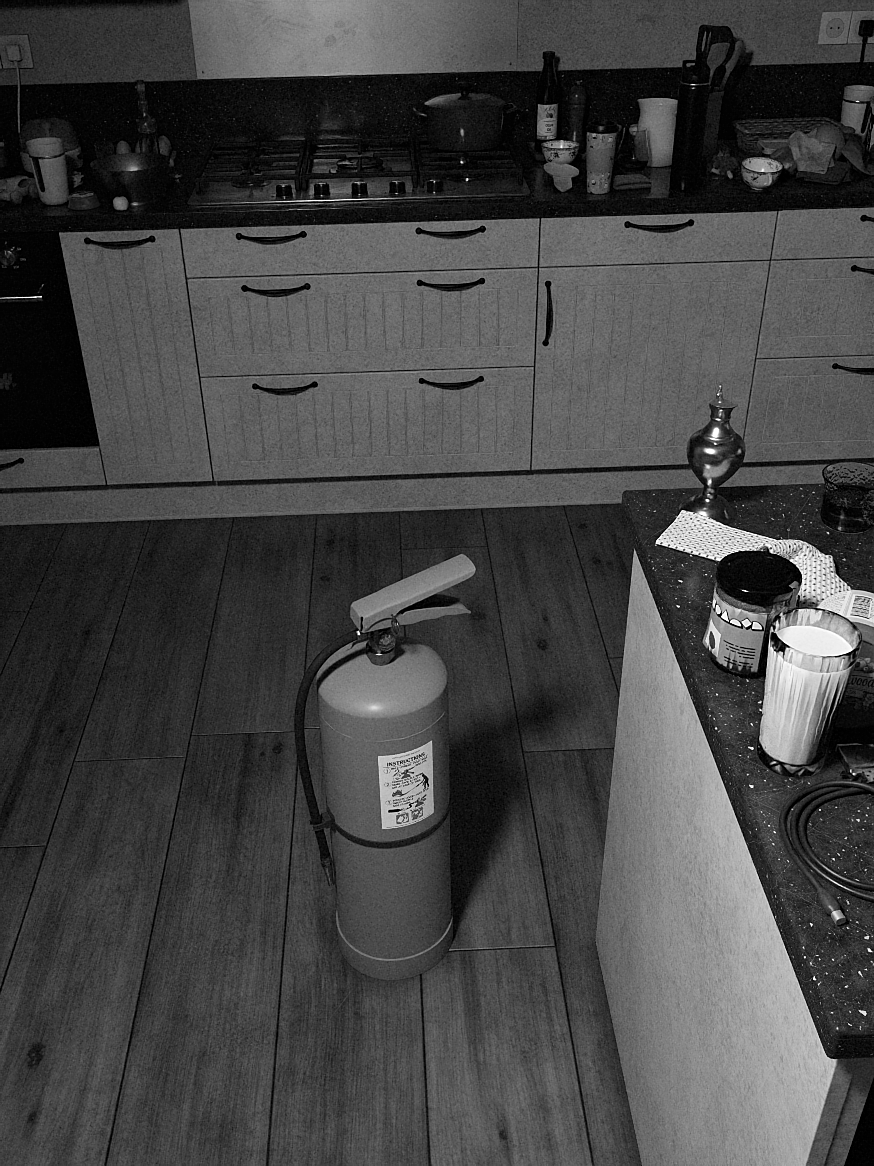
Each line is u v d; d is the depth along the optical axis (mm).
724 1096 1226
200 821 2306
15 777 2425
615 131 2759
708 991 1276
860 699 1103
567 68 3202
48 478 3176
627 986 1752
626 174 2901
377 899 1869
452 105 2989
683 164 2816
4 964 2019
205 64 3156
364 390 3072
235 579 3063
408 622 1678
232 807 2338
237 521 3326
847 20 3155
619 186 2866
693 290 2953
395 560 3129
